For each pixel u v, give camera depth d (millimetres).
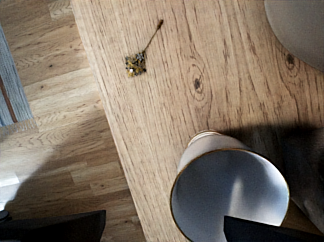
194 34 231
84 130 973
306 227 214
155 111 252
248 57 230
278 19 168
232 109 243
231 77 236
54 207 1073
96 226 124
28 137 1007
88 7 235
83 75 923
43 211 1085
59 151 1006
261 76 233
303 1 107
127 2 230
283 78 231
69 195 1050
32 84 952
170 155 261
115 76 248
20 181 1062
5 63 938
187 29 230
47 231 80
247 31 225
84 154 997
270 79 233
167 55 238
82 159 1004
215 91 241
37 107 972
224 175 239
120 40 239
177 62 238
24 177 1054
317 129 235
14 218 1113
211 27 228
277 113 239
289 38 167
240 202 206
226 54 232
